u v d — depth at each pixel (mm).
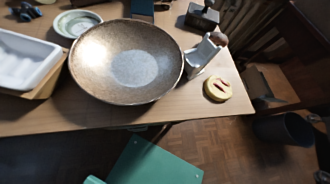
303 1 670
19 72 162
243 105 250
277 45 1289
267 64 1514
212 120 993
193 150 854
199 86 247
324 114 1329
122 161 724
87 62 192
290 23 740
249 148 954
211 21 304
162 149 801
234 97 254
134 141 786
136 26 240
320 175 929
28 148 667
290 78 1427
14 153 645
